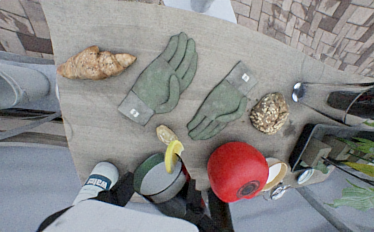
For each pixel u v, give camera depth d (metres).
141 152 0.321
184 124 0.308
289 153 0.414
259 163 0.248
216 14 0.919
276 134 0.366
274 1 0.922
